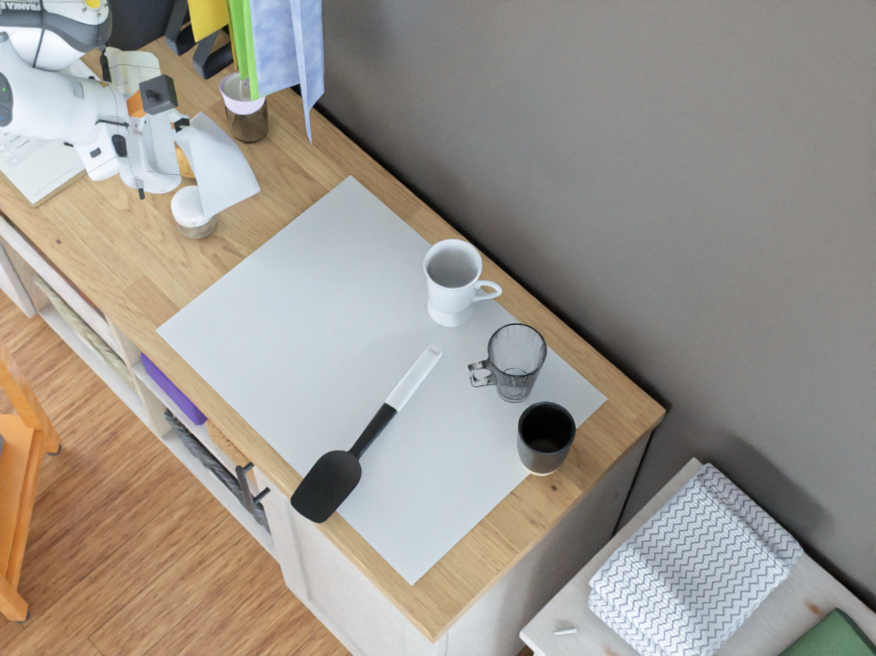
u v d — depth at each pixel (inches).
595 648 71.65
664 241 65.35
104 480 109.54
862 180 51.63
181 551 106.77
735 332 65.89
